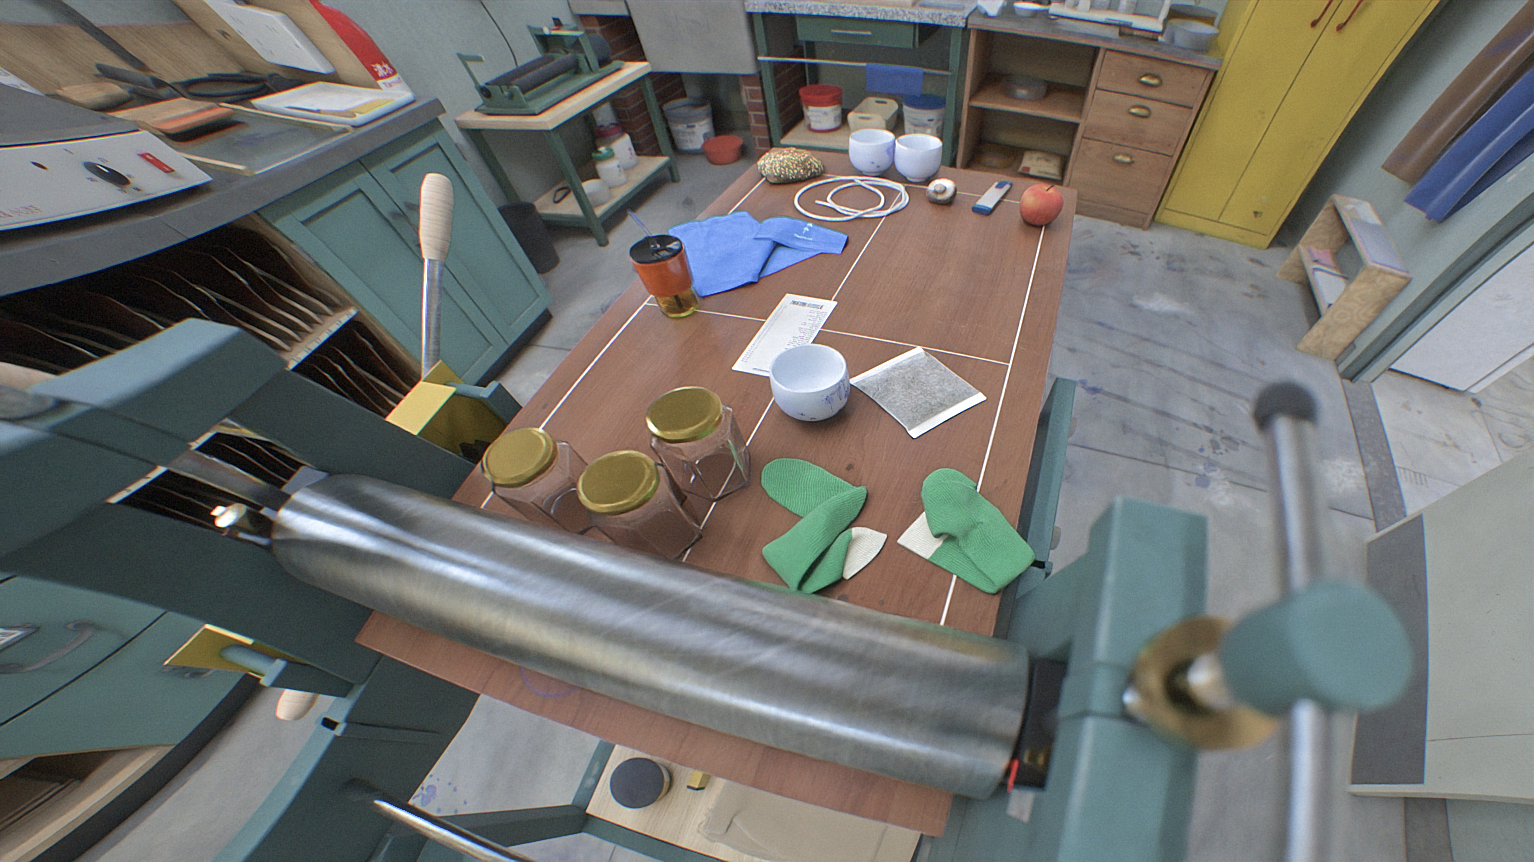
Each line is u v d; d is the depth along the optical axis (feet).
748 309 2.130
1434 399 6.048
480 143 5.598
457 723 1.952
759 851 2.961
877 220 2.498
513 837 2.371
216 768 3.497
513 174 6.357
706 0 5.722
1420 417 5.854
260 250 3.259
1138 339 6.206
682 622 1.043
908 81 6.150
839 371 1.790
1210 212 7.278
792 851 2.965
